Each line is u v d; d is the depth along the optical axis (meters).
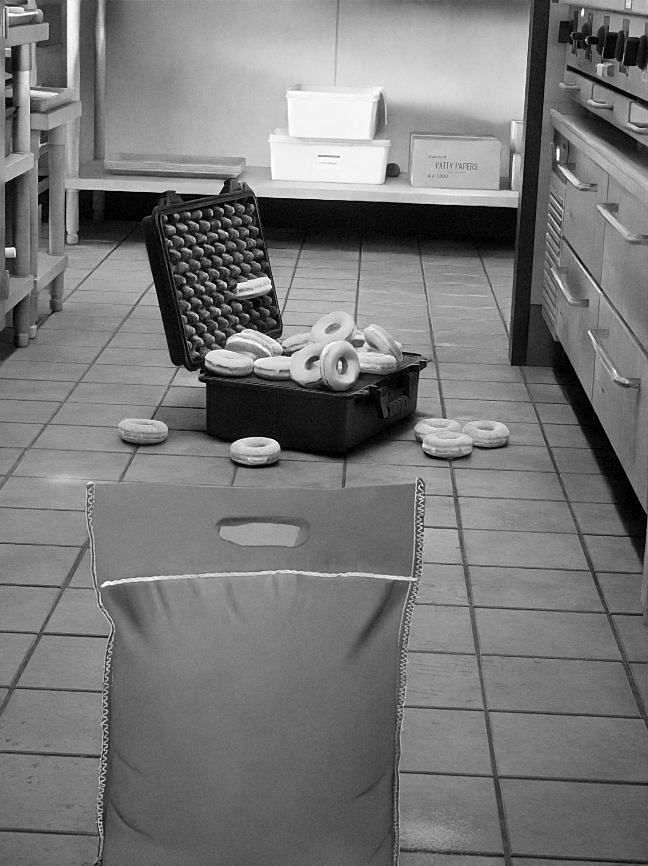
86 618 2.621
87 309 4.990
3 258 3.804
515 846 1.978
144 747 1.746
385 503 1.726
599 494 3.367
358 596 1.740
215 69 6.632
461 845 1.976
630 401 2.879
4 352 4.396
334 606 1.736
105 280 5.463
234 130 6.681
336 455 3.569
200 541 1.725
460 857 1.950
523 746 2.239
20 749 2.175
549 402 4.093
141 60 6.634
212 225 3.802
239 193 3.922
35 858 1.910
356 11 6.567
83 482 3.312
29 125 4.340
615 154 3.321
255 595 1.730
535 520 3.187
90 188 6.076
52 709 2.295
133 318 4.895
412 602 1.749
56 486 3.280
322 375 3.526
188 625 1.727
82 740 2.206
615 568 2.940
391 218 6.736
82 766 2.136
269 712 1.726
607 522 3.191
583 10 3.913
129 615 1.739
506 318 5.100
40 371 4.204
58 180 4.853
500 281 5.731
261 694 1.724
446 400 4.072
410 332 4.843
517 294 4.425
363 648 1.748
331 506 1.722
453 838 1.991
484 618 2.685
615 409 3.045
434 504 3.259
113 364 4.312
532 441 3.738
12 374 4.162
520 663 2.512
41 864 1.898
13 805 2.029
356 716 1.748
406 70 6.609
